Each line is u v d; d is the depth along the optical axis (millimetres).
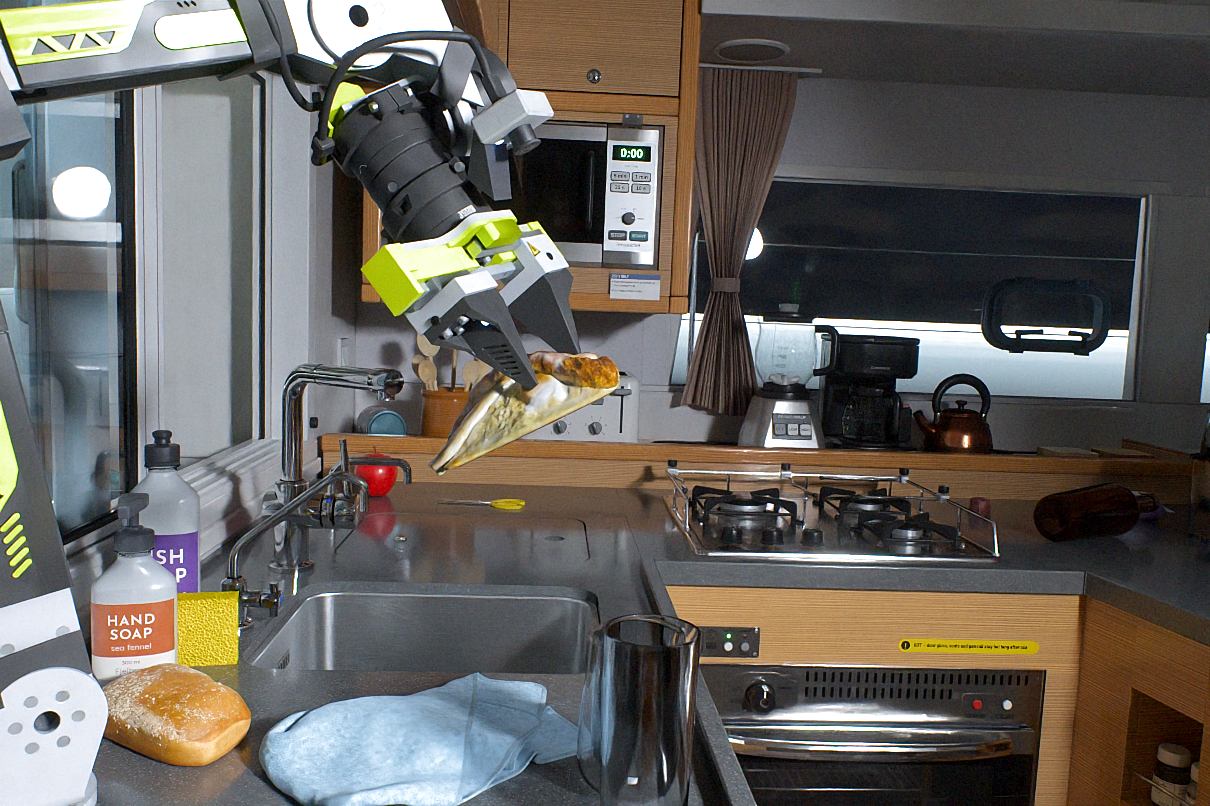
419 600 1236
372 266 513
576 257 1890
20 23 446
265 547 1388
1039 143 2361
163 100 1805
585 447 1944
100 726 501
